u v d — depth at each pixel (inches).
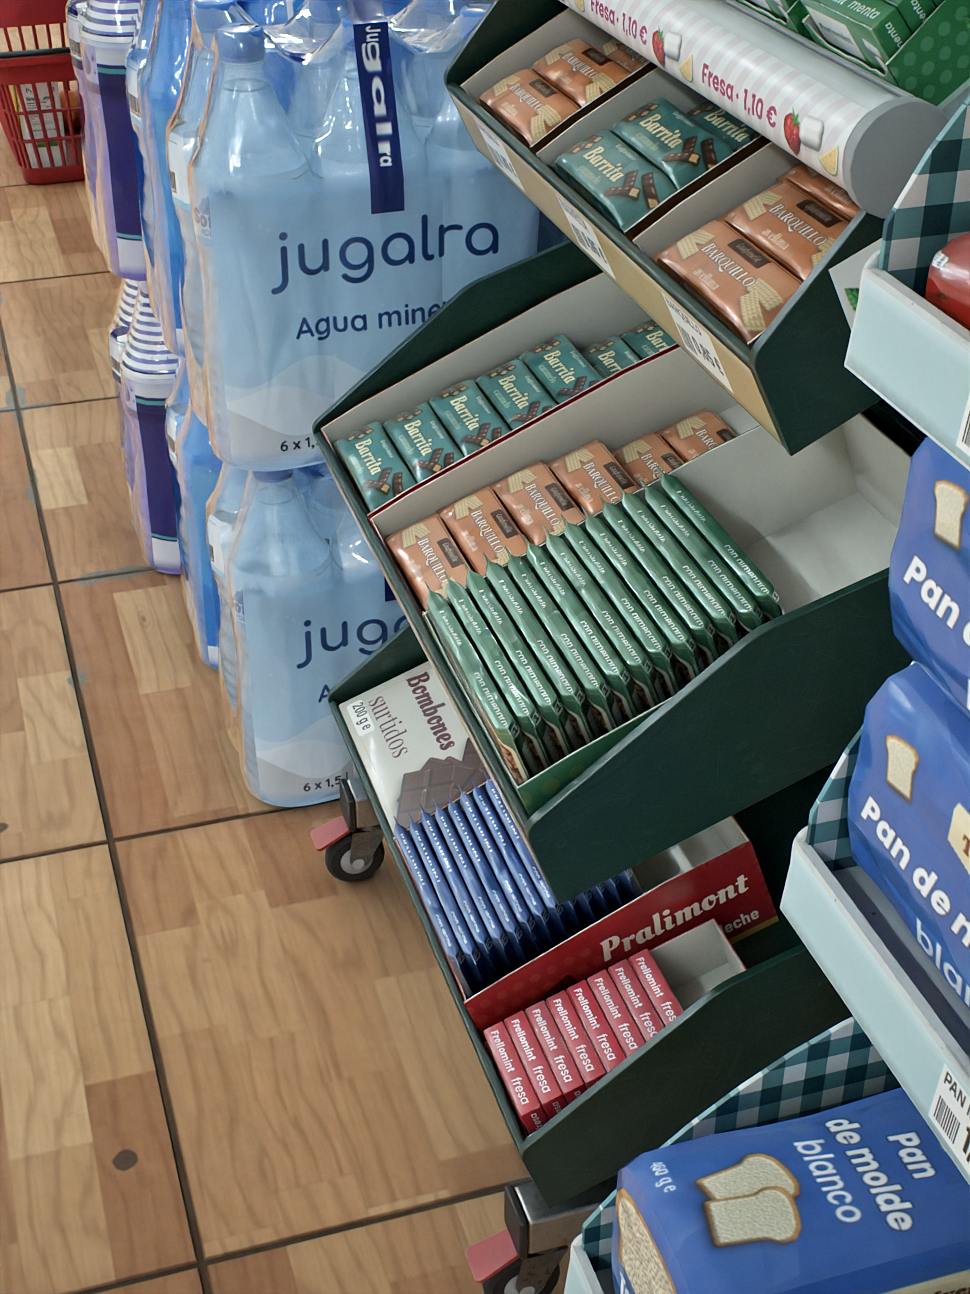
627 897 43.40
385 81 49.16
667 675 35.10
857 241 29.80
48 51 111.06
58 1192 46.69
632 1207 31.68
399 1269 44.65
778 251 32.98
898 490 38.96
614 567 37.48
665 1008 40.75
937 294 24.28
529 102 42.54
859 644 34.50
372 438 48.05
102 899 56.59
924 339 23.86
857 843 29.86
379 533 44.78
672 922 43.07
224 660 62.22
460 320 49.20
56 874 57.63
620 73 41.50
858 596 33.86
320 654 57.45
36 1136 48.31
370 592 56.75
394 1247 45.22
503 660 36.14
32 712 65.42
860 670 34.87
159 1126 48.61
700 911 43.16
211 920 55.74
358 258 50.88
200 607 66.56
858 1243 30.37
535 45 45.21
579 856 35.17
